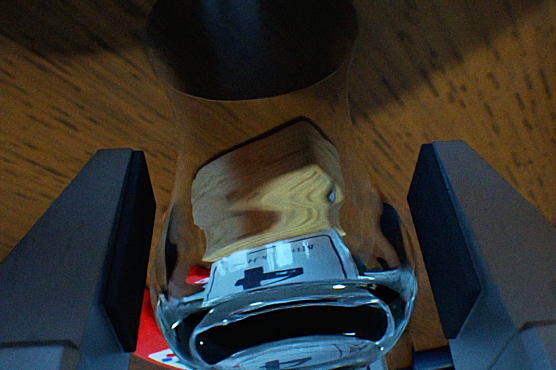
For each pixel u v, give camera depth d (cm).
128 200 8.9
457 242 8.4
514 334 7.0
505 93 17.5
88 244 7.9
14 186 18.3
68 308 7.1
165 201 20.3
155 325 26.4
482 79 16.8
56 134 16.4
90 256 7.7
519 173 21.8
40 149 16.9
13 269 7.6
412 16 14.4
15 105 15.2
